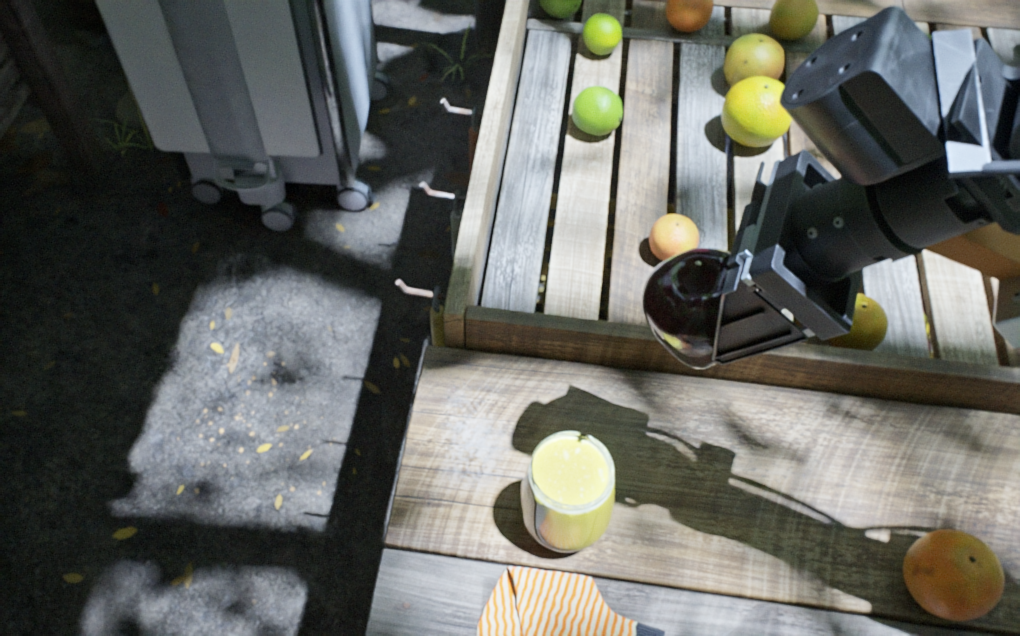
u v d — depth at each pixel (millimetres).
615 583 775
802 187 559
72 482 1735
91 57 2445
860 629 751
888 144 455
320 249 2054
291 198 2140
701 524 805
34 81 1961
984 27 1231
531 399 880
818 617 757
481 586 775
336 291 1986
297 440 1780
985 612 715
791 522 805
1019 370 834
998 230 508
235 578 1624
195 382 1858
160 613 1590
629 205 1055
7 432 1799
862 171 471
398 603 768
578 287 989
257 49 1620
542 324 871
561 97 1162
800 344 854
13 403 1836
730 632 751
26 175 2196
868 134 455
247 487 1724
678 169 1087
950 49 455
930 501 815
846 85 442
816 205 530
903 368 837
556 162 2198
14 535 1676
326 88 1807
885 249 504
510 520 810
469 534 803
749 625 754
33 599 1608
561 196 1065
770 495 820
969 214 475
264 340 1915
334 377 1861
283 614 1586
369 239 2069
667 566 784
